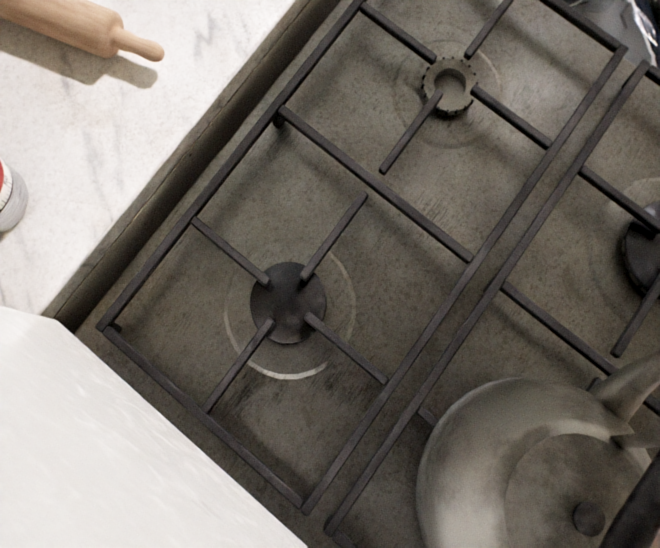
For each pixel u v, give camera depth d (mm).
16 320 473
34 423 336
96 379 494
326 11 744
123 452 397
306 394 612
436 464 509
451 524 478
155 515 348
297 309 603
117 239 639
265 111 628
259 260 636
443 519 486
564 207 648
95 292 666
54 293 598
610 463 443
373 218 647
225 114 678
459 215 647
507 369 616
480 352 619
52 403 380
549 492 435
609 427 466
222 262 638
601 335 622
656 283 592
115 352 621
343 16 647
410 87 672
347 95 674
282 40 690
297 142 663
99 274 649
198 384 614
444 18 691
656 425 605
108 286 684
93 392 459
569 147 661
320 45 641
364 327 625
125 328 626
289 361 616
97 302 684
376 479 596
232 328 623
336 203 650
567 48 683
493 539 444
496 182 654
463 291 631
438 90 631
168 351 621
